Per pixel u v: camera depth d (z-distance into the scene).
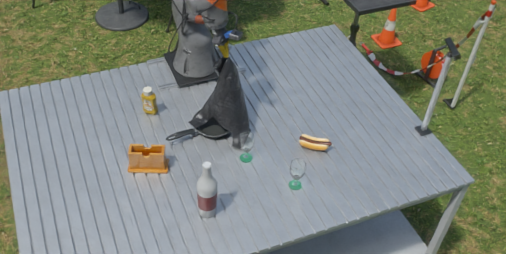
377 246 2.934
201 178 2.136
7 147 2.492
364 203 2.353
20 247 2.124
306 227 2.250
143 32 4.639
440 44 4.707
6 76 4.152
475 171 3.669
